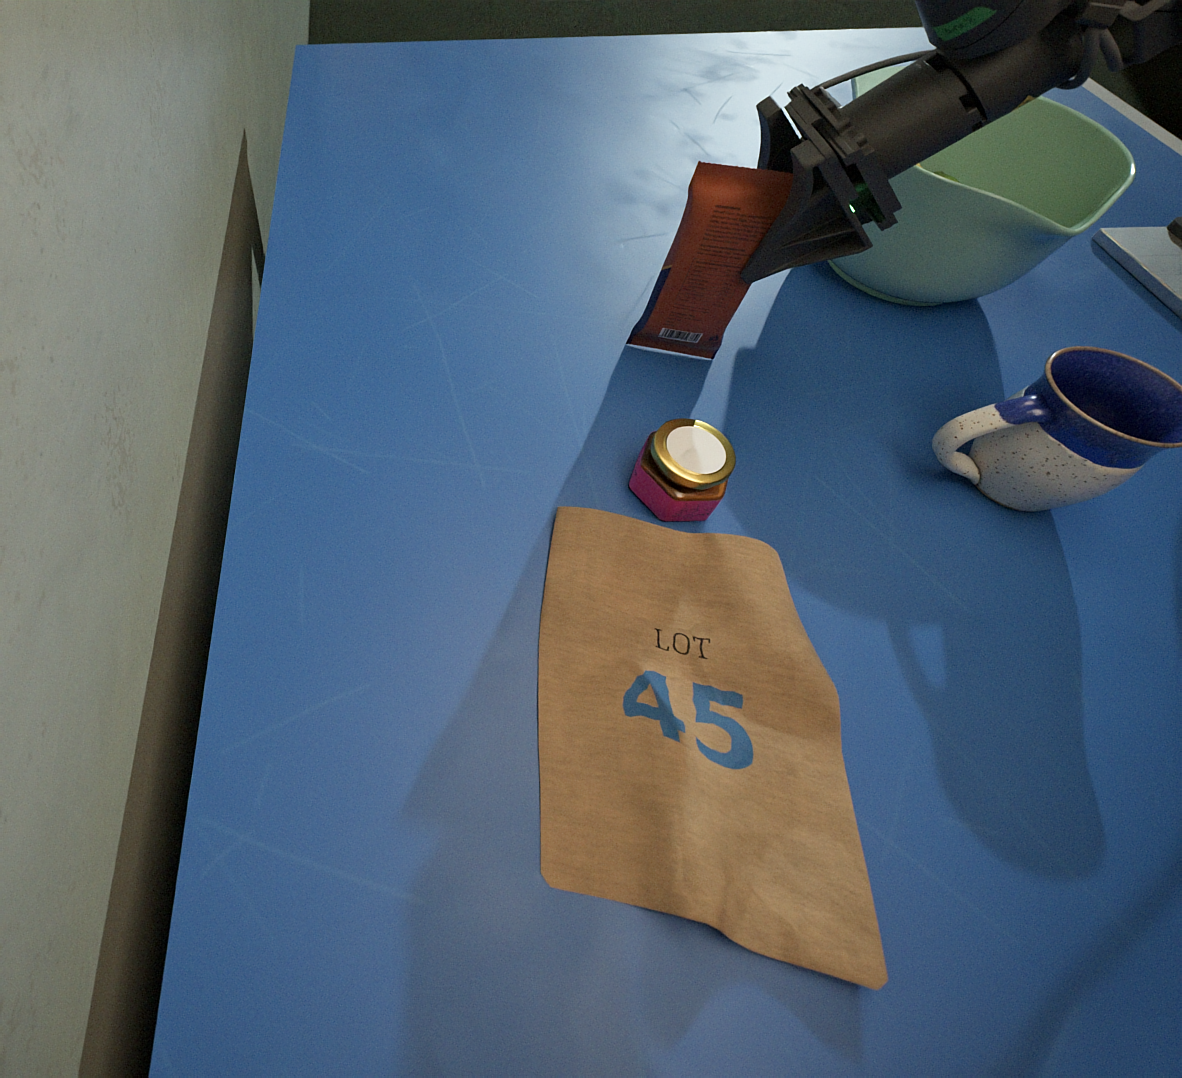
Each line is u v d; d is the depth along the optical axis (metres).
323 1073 0.324
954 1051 0.323
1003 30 0.360
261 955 0.353
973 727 0.413
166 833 0.517
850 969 0.333
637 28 2.663
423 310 0.661
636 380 0.597
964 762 0.401
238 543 0.505
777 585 0.448
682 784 0.378
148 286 0.529
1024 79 0.385
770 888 0.363
